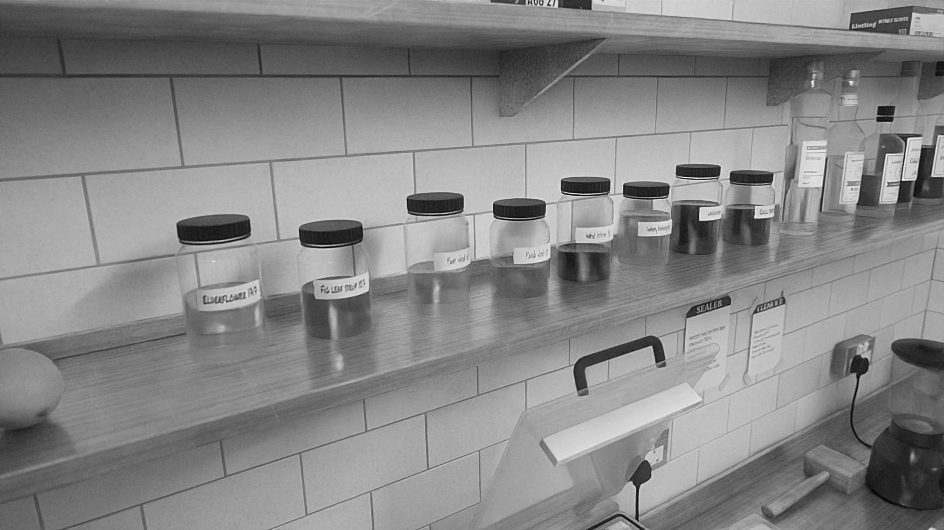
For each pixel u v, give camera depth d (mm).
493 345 717
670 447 1397
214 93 741
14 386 517
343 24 573
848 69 1186
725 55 1163
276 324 787
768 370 1561
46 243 678
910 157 1411
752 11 1254
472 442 1070
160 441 535
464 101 930
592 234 900
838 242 1150
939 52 1216
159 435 533
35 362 539
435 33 668
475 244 994
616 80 1089
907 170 1419
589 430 771
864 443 1721
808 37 936
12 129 643
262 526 885
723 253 1089
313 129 814
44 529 733
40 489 492
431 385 999
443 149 929
